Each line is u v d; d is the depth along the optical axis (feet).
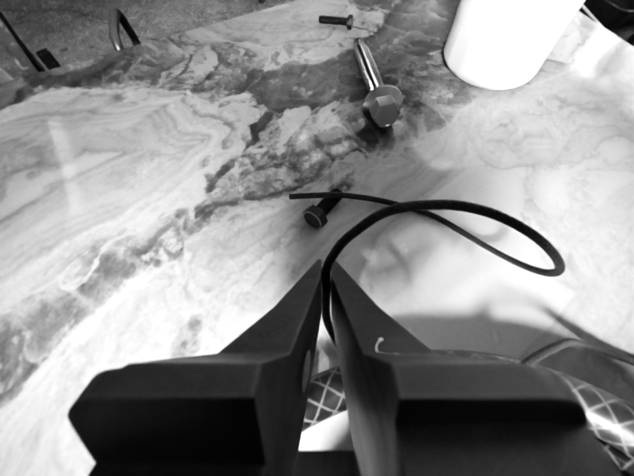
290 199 0.597
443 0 0.969
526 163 0.687
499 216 0.331
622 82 0.814
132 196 0.627
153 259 0.568
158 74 0.790
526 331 0.525
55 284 0.544
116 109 0.733
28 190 0.628
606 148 0.711
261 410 0.165
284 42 0.859
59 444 0.441
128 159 0.668
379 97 0.668
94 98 0.747
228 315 0.526
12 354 0.492
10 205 0.612
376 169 0.670
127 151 0.678
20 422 0.452
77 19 5.395
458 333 0.521
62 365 0.487
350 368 0.285
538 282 0.564
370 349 0.237
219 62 0.815
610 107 0.771
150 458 0.174
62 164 0.658
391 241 0.595
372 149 0.695
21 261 0.561
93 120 0.716
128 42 5.146
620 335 0.525
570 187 0.660
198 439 0.165
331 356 0.501
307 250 0.582
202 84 0.777
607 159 0.697
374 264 0.573
